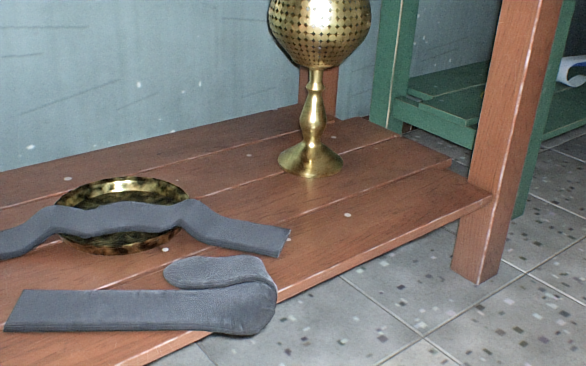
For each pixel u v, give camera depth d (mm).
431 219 923
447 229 1267
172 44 1155
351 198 985
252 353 910
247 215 908
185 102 1223
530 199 1404
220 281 728
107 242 821
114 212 877
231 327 680
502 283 1101
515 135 965
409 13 1408
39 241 788
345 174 1049
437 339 958
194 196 953
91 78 1078
